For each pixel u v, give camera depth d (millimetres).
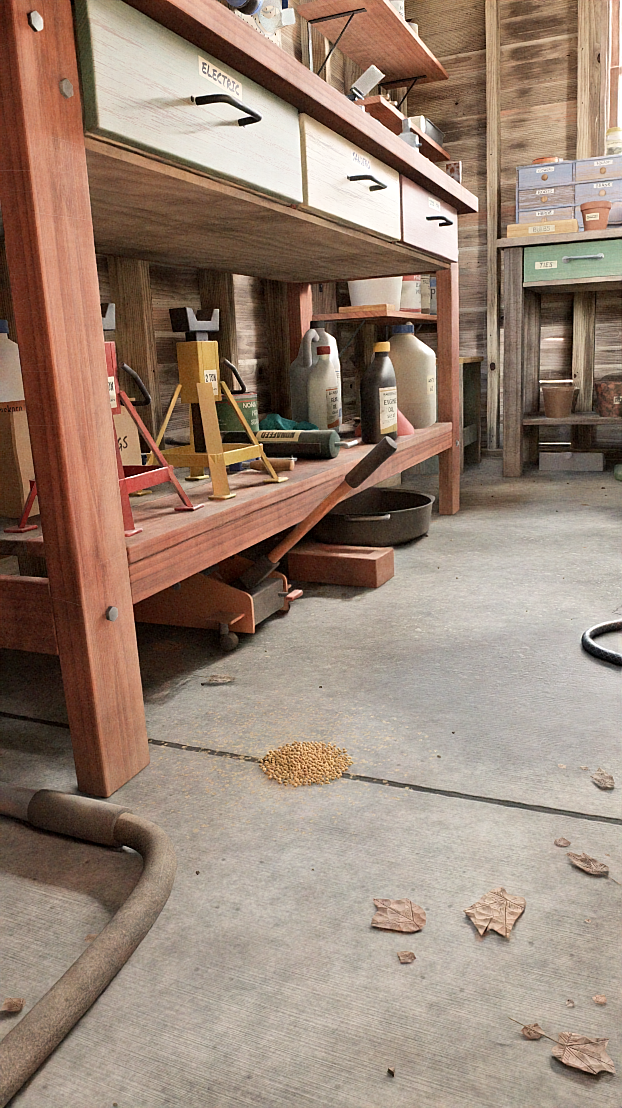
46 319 765
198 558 1051
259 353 2560
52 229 762
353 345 3324
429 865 753
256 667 1266
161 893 692
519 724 1028
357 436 2012
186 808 872
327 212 1328
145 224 1254
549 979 605
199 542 1051
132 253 1567
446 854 768
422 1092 515
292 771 925
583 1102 501
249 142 1069
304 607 1559
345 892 721
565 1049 538
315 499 1400
